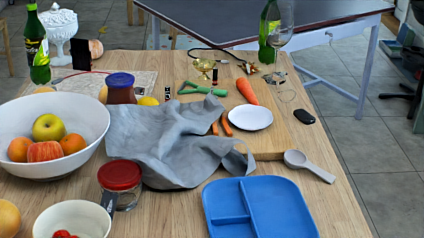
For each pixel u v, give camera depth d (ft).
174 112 3.414
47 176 2.909
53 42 4.533
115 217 2.852
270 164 3.376
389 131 9.518
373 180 8.108
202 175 3.192
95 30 13.828
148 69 4.641
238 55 5.001
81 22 14.417
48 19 4.378
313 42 7.612
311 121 3.855
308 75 10.749
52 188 3.054
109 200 2.769
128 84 3.354
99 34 13.552
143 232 2.755
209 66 4.475
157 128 3.406
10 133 3.314
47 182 3.104
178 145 3.412
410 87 10.923
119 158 3.124
